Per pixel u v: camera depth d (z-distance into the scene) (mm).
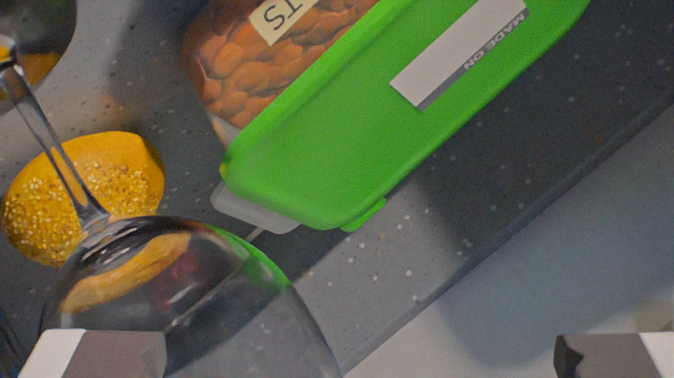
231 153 367
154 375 119
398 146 437
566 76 535
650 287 515
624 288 520
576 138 524
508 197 531
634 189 531
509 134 540
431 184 550
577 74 533
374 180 450
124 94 421
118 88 416
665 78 514
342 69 363
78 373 112
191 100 452
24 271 479
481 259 540
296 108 364
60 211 408
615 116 519
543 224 545
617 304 519
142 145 430
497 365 535
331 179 425
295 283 567
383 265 549
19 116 395
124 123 436
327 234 567
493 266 550
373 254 553
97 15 377
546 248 541
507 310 541
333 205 445
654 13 525
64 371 112
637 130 525
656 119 536
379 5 352
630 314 515
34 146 414
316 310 557
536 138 533
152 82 426
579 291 528
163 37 408
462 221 537
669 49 517
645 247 521
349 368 553
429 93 415
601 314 521
